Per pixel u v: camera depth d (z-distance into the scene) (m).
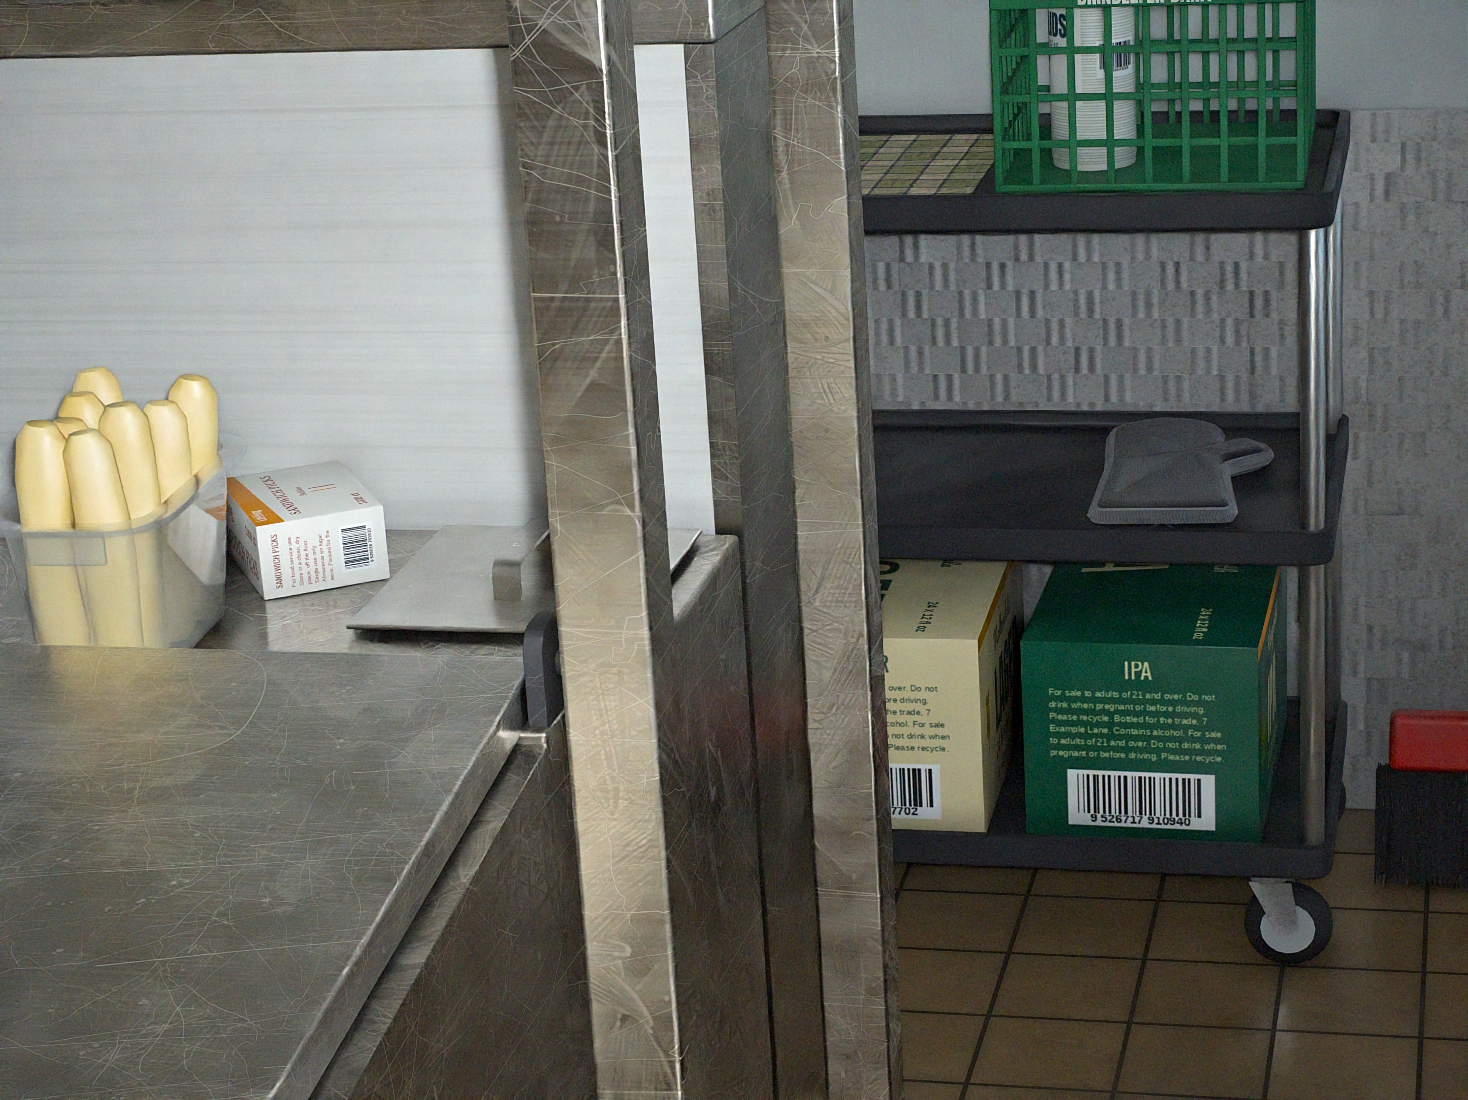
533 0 1.107
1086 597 3.569
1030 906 3.701
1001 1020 3.429
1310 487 3.290
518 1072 1.416
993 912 3.692
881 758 1.651
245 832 1.344
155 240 1.861
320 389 1.869
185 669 1.497
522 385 1.839
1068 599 3.566
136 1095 1.165
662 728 1.200
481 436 1.856
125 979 1.242
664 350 1.811
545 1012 1.457
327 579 1.772
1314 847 3.419
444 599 1.725
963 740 3.502
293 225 1.838
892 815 3.552
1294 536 3.302
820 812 1.652
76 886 1.314
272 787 1.380
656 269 1.796
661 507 1.192
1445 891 3.672
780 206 1.546
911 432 3.804
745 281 1.830
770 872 1.925
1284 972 3.498
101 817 1.368
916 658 3.481
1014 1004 3.463
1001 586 3.651
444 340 1.840
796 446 1.586
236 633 1.712
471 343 1.837
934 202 3.270
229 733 1.431
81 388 1.693
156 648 1.521
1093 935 3.617
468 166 1.801
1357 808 3.912
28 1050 1.200
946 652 3.471
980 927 3.655
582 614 1.183
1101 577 3.632
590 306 1.141
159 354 1.886
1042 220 3.250
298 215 1.835
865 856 1.655
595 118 1.117
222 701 1.462
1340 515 3.732
